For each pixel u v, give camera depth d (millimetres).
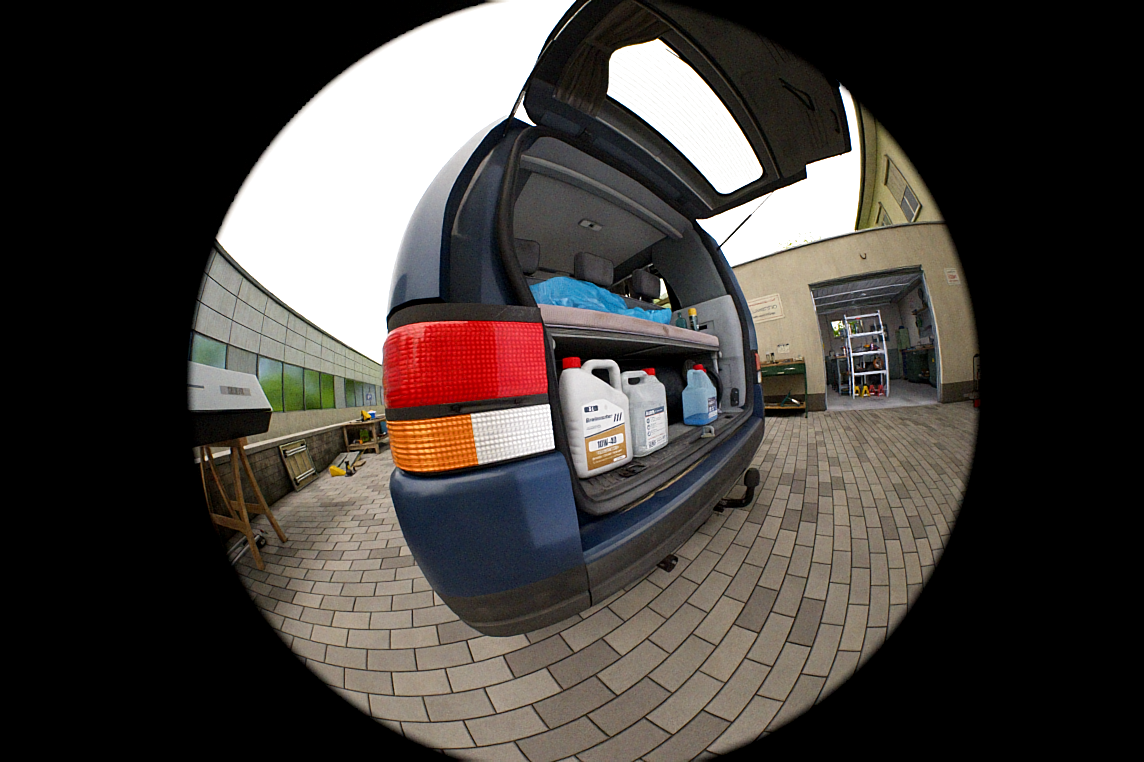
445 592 186
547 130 481
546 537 262
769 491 978
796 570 379
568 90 314
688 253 1297
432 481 213
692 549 742
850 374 2353
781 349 2759
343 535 609
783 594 316
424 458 206
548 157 622
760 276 2839
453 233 284
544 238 1283
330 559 383
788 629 177
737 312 1141
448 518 208
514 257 312
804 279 2178
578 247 1443
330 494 988
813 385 2325
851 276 1469
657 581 605
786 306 2563
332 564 362
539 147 557
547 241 1323
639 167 766
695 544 769
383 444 3221
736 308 1141
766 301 2849
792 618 205
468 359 242
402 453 204
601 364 613
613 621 449
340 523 699
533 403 288
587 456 531
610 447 568
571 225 1178
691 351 1188
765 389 3072
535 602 238
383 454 2522
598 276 1175
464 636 335
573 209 1026
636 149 652
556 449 342
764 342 3010
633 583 619
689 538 830
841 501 551
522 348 282
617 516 415
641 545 358
